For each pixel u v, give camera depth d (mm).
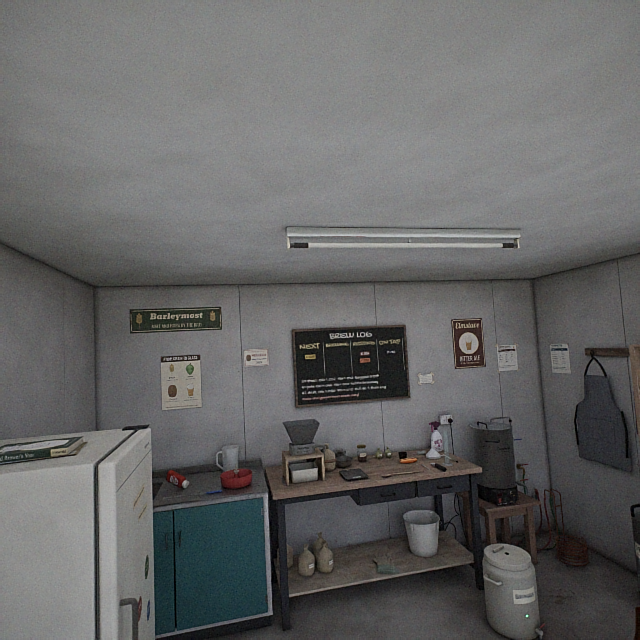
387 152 1196
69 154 1114
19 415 1997
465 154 1238
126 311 3206
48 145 1063
